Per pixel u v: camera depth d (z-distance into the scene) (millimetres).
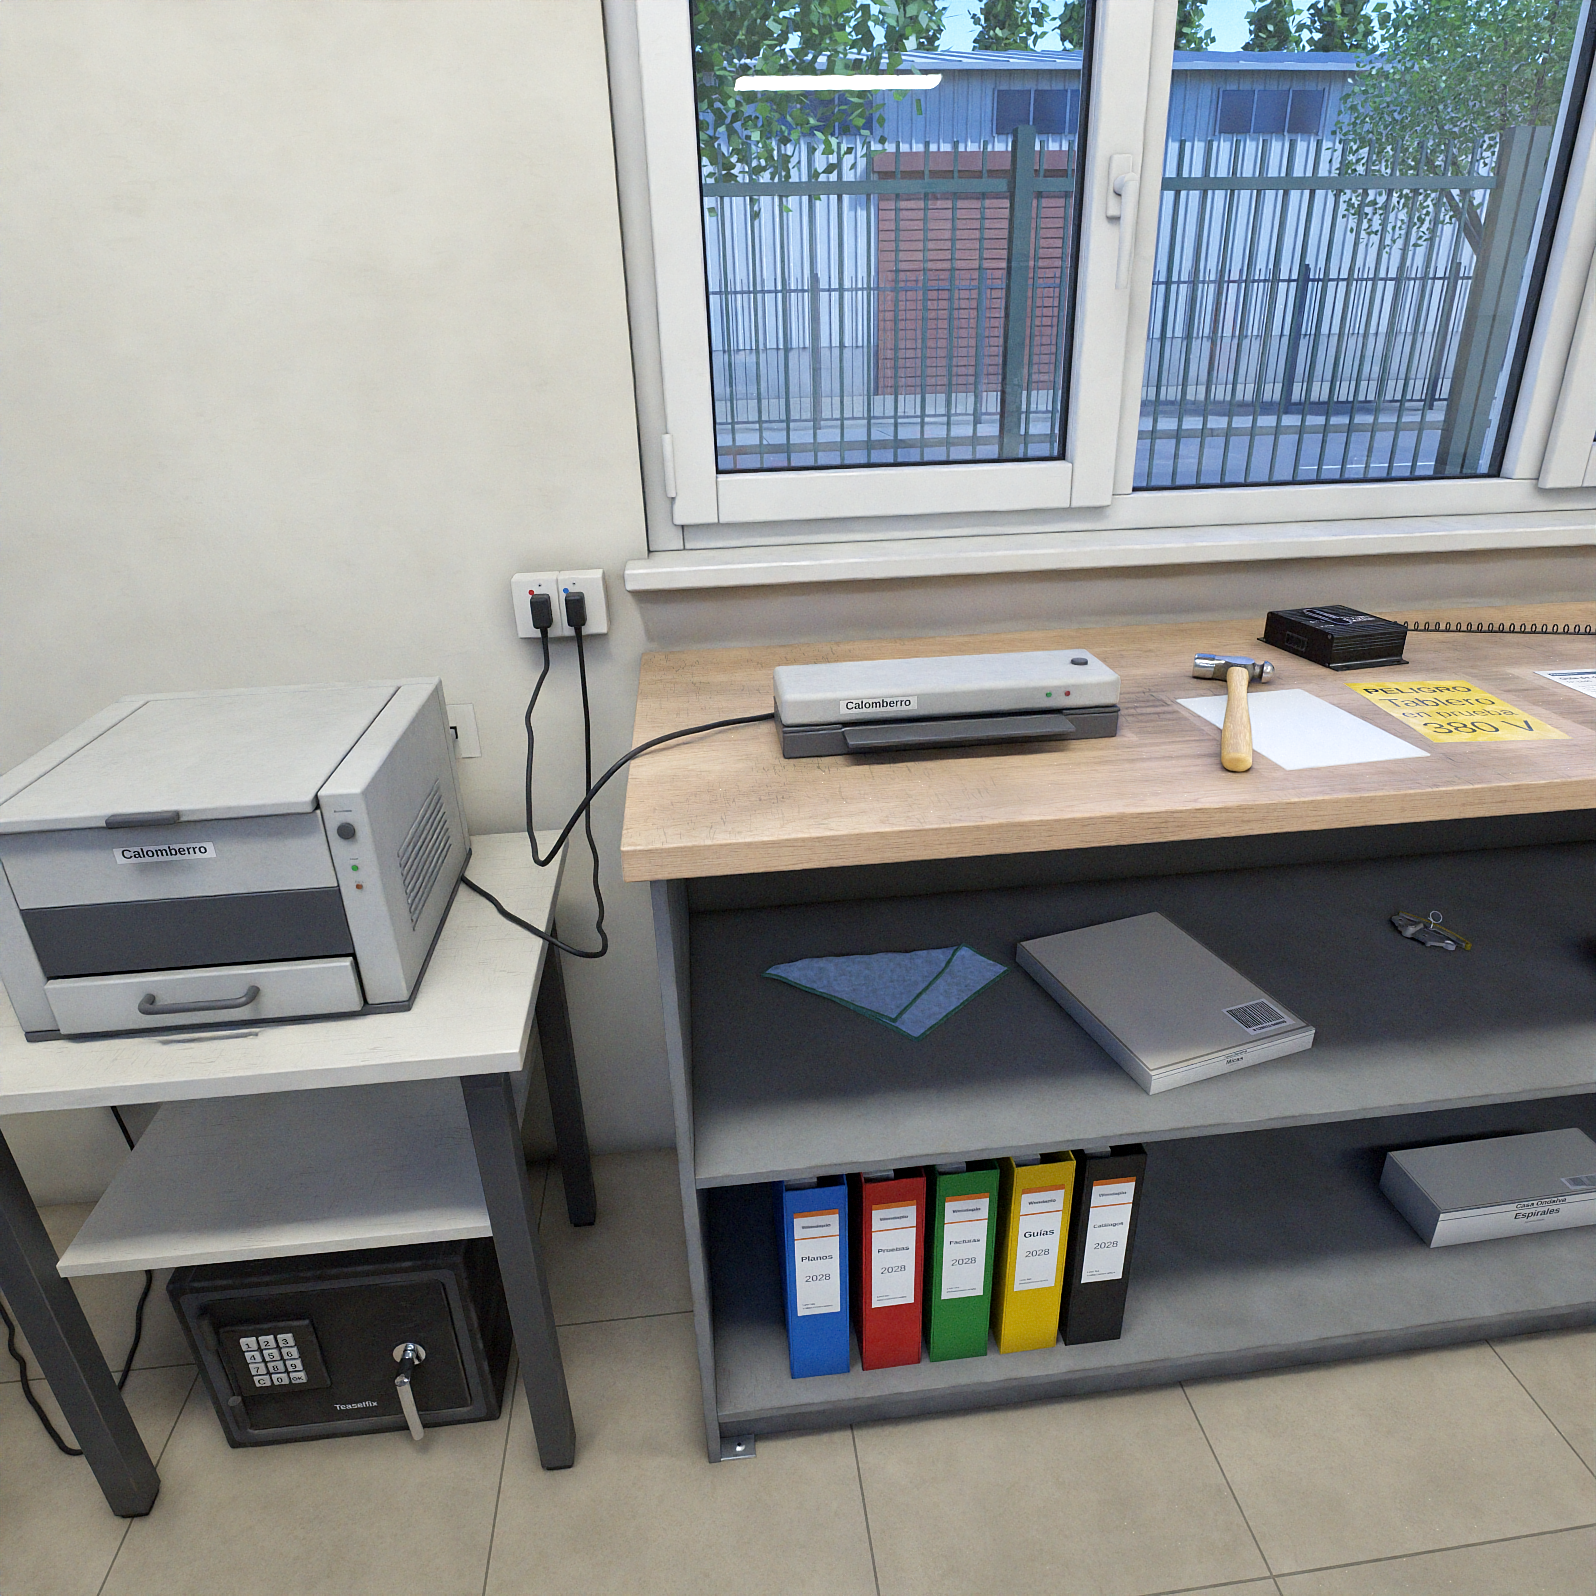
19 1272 1083
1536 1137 1568
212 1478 1304
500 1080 1050
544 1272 1206
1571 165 1402
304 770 1008
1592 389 1484
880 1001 1389
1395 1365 1404
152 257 1204
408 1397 1265
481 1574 1195
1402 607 1562
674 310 1314
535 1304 1181
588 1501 1270
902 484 1433
